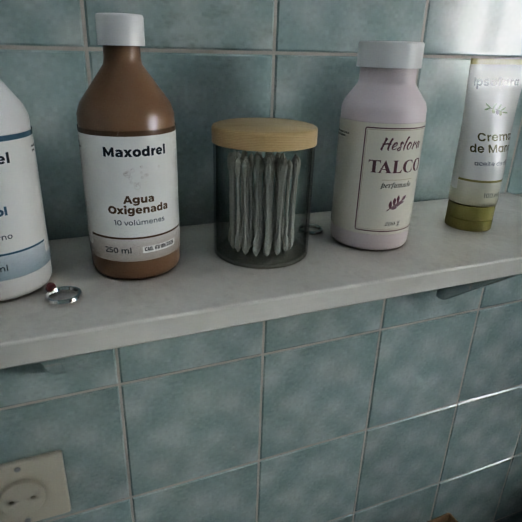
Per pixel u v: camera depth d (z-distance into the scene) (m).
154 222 0.309
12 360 0.256
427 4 0.443
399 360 0.604
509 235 0.418
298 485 0.622
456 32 0.464
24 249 0.286
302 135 0.313
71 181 0.385
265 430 0.564
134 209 0.300
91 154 0.291
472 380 0.675
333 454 0.624
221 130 0.318
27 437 0.455
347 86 0.442
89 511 0.514
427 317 0.594
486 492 0.802
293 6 0.399
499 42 0.485
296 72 0.420
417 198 0.520
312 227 0.425
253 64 0.404
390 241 0.373
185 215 0.431
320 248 0.381
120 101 0.279
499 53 0.490
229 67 0.398
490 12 0.469
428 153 0.504
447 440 0.706
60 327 0.266
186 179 0.419
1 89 0.265
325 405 0.586
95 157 0.290
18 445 0.454
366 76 0.345
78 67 0.358
